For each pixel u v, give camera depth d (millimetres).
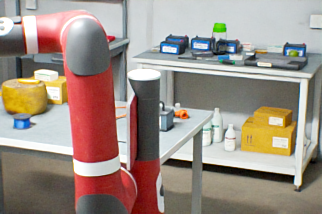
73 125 1590
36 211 4256
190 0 5211
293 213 4265
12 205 4337
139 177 1811
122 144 3013
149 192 1823
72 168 4960
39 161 5089
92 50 1547
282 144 4758
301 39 4988
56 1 5612
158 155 1822
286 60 4629
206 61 4652
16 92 3347
